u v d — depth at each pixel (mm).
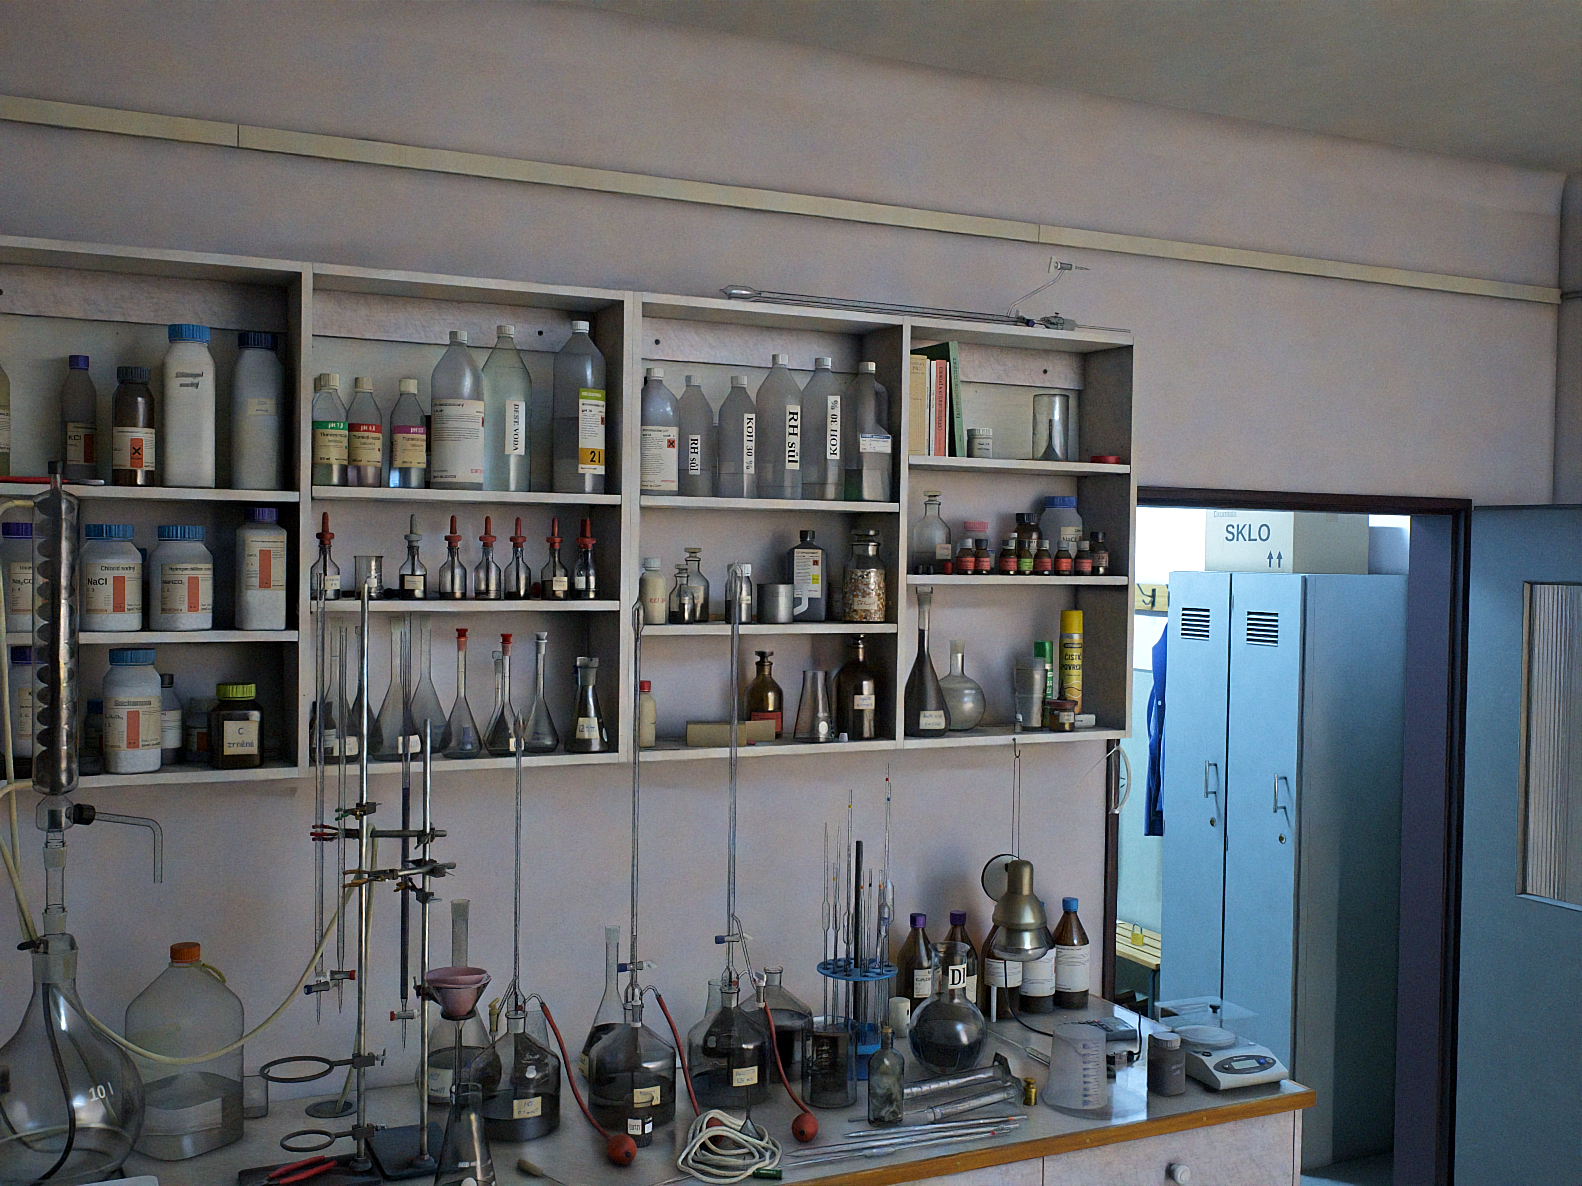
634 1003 2724
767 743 3180
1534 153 4035
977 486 3565
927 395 3291
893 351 3277
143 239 2794
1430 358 4167
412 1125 2762
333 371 2939
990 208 3559
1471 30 3106
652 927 3253
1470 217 4215
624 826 3220
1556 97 3545
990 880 3423
